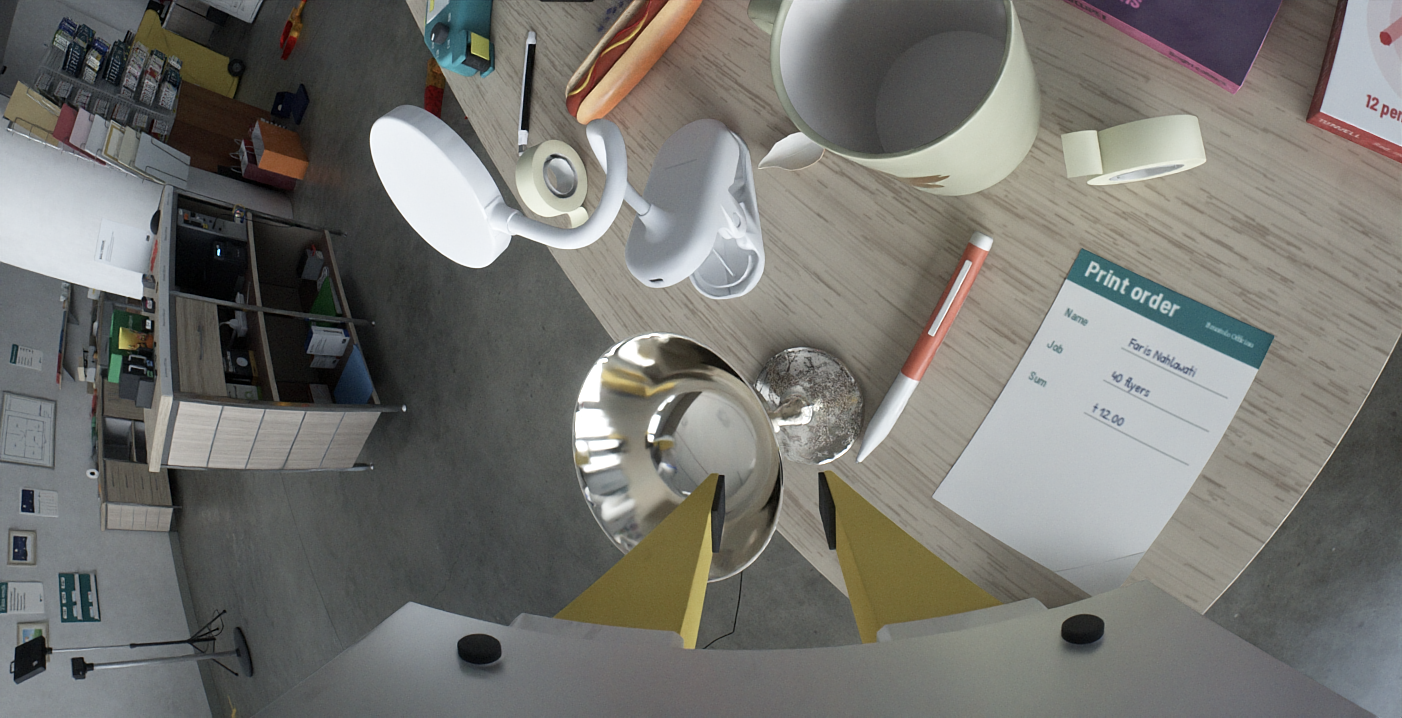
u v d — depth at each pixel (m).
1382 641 0.294
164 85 2.695
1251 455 0.159
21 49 6.201
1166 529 0.162
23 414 2.197
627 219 0.386
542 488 1.304
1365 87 0.180
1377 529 0.426
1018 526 0.195
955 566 0.198
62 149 1.689
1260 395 0.169
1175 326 0.204
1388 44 0.179
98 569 1.705
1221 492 0.157
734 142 0.347
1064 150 0.219
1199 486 0.164
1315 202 0.190
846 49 0.289
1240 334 0.186
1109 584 0.158
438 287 1.867
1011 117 0.215
